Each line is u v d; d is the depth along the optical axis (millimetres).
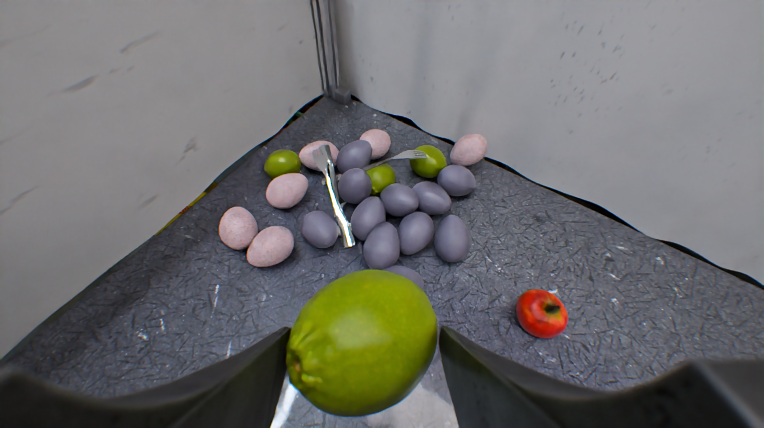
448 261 514
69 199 413
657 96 436
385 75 667
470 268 533
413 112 709
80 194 421
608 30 409
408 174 641
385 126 717
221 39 490
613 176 555
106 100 399
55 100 356
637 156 509
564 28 438
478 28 500
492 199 613
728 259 532
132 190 480
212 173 608
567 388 72
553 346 468
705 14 357
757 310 507
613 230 583
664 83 422
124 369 434
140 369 434
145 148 469
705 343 477
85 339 453
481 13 482
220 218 571
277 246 487
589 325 486
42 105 348
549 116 534
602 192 590
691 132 441
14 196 365
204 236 550
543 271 534
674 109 436
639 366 456
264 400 108
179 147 520
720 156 434
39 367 431
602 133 509
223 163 622
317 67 710
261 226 565
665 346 473
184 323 470
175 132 503
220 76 523
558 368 452
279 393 124
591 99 477
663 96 432
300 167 643
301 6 592
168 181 527
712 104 408
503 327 481
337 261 532
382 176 568
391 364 117
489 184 634
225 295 495
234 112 583
